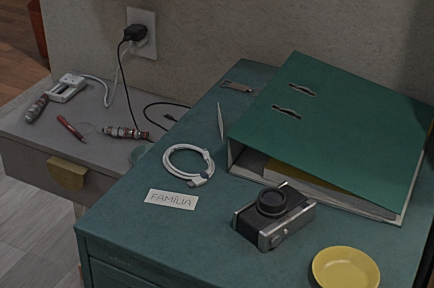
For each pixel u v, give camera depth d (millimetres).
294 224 851
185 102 1460
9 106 2996
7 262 2167
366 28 1145
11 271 2133
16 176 1428
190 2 1300
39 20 3243
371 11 1122
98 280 921
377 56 1164
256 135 943
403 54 1137
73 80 1484
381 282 794
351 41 1173
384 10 1110
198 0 1288
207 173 954
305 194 930
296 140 951
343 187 886
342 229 874
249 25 1262
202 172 955
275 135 951
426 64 1127
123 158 1276
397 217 892
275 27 1235
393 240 857
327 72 1122
